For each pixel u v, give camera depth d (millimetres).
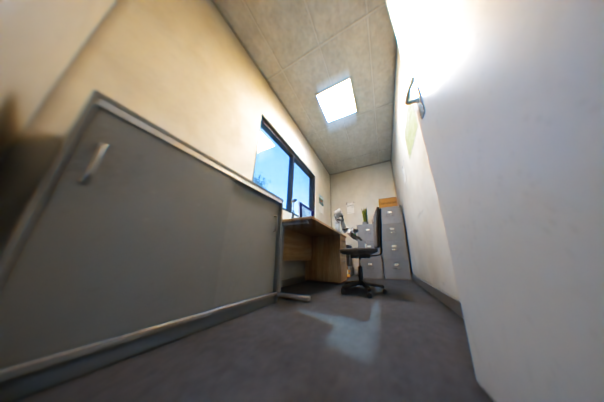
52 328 402
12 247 362
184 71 1144
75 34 577
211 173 888
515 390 301
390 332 758
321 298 1437
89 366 452
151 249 613
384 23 1575
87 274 465
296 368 506
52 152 617
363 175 4133
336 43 1746
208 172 872
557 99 198
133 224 572
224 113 1448
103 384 410
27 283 378
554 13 190
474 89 344
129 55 865
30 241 388
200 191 820
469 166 392
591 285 181
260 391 412
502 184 298
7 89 375
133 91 870
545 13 199
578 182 186
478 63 323
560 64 190
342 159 3914
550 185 217
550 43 198
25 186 558
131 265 556
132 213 573
